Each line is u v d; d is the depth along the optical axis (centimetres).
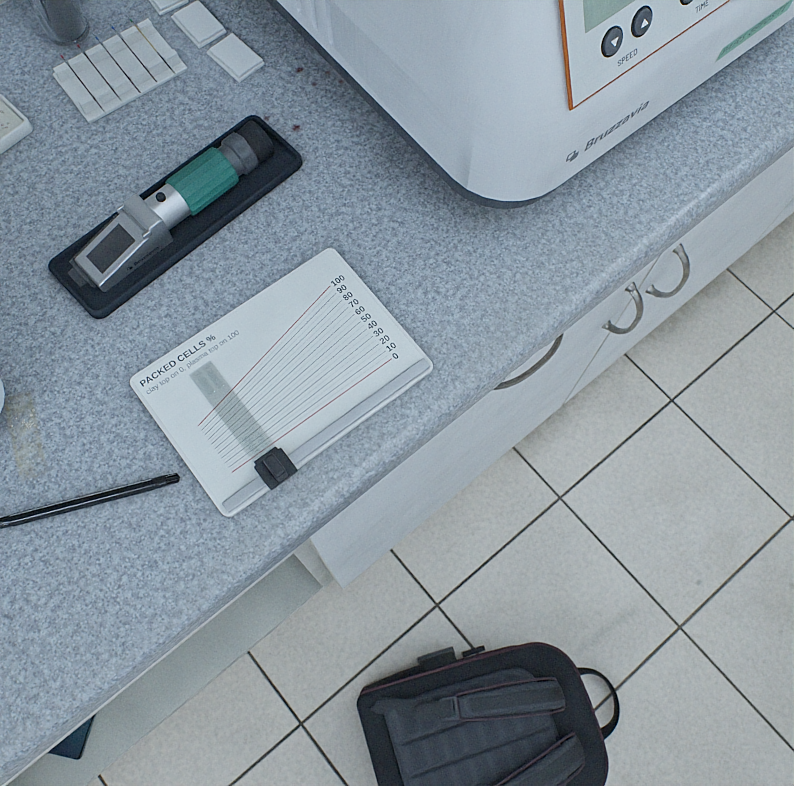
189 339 54.8
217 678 131.7
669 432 147.5
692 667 132.9
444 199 59.8
